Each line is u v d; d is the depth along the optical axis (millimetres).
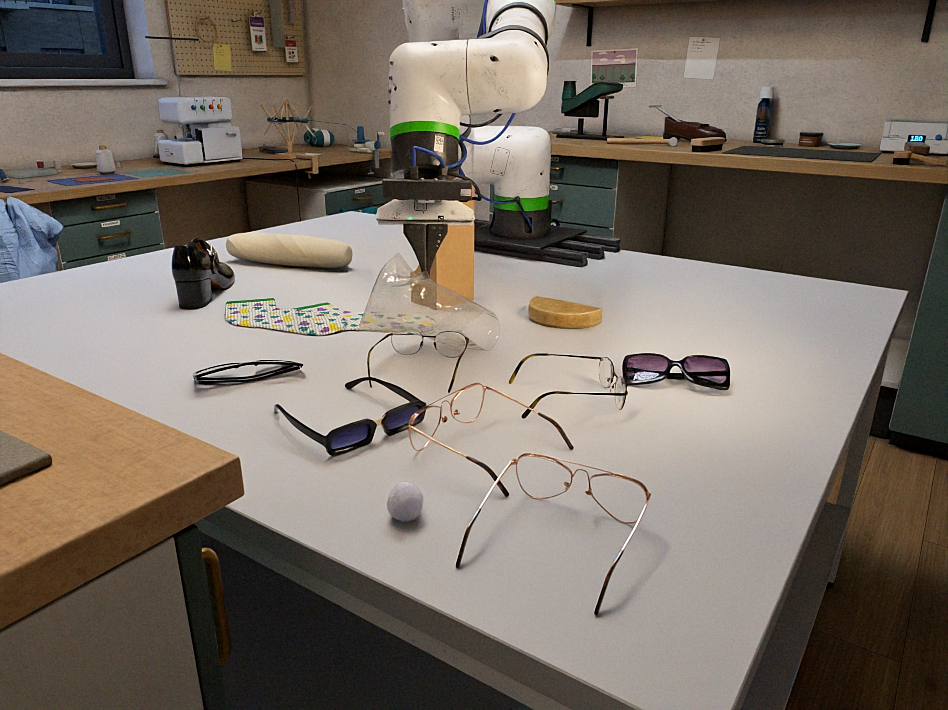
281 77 3851
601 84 2732
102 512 449
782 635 1257
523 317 1289
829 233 2738
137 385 997
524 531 686
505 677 578
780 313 1323
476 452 829
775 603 596
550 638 557
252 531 709
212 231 3701
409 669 1178
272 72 3770
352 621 1280
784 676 1171
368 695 1128
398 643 1232
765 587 614
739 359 1107
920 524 1966
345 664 1187
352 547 661
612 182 2592
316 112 4045
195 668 524
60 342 1152
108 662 462
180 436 543
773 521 705
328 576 658
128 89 3189
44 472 493
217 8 3434
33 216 1832
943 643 1554
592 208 2666
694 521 704
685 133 2749
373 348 1032
